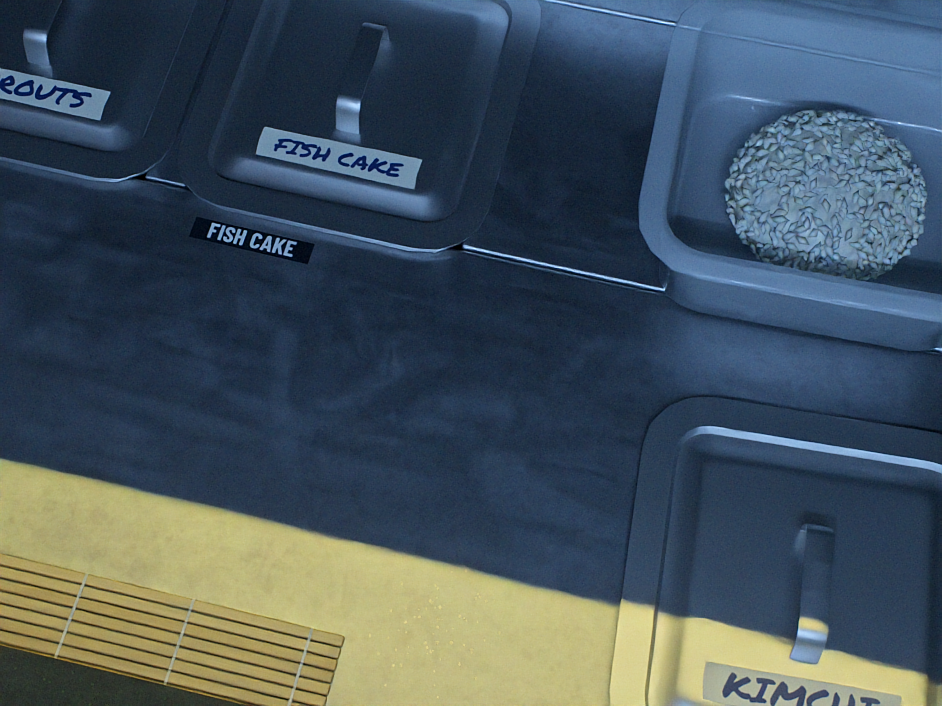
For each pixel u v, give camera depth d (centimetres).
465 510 73.2
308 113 82.0
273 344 77.0
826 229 74.8
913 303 77.7
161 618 70.9
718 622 70.3
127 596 71.3
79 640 70.5
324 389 75.9
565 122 82.4
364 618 71.1
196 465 74.3
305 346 76.9
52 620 70.9
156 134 81.6
